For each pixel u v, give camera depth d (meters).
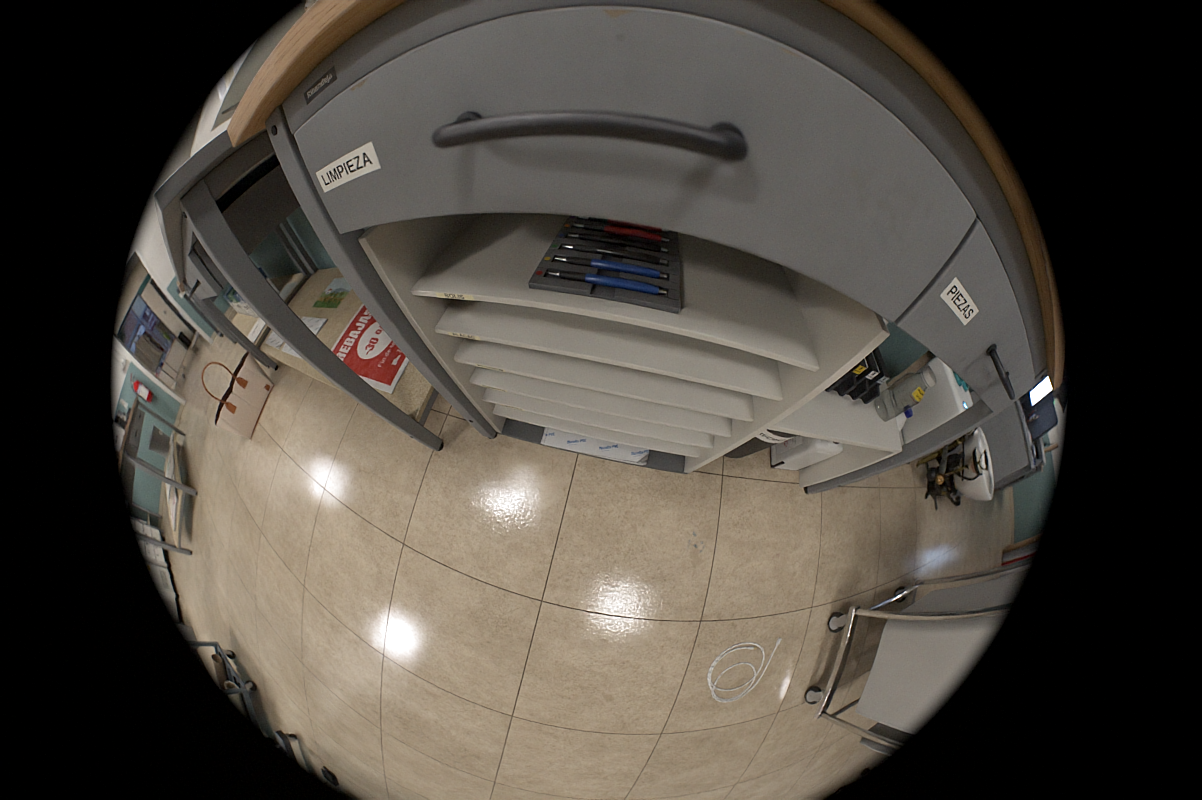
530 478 0.716
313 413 0.765
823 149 0.058
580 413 0.585
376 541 0.576
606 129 0.064
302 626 0.313
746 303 0.295
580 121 0.062
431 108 0.075
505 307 0.392
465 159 0.107
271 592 0.326
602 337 0.366
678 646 0.475
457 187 0.123
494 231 0.362
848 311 0.202
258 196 0.145
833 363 0.227
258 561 0.372
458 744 0.225
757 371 0.347
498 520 0.653
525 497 0.689
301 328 0.245
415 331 0.350
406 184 0.119
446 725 0.269
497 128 0.066
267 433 0.684
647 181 0.108
